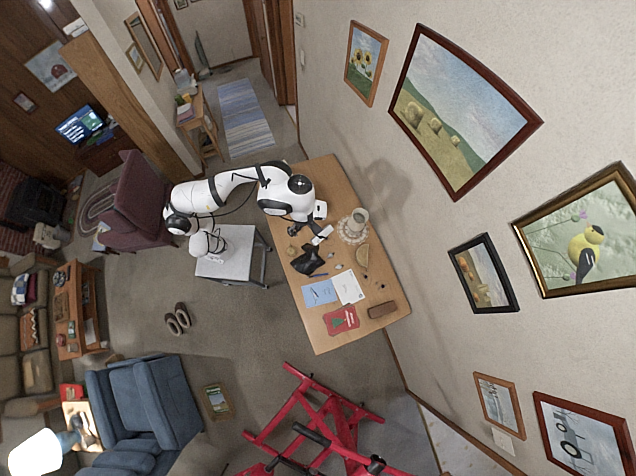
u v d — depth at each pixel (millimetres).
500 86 272
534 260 329
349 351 1656
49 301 1438
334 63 909
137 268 1904
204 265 1300
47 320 1321
